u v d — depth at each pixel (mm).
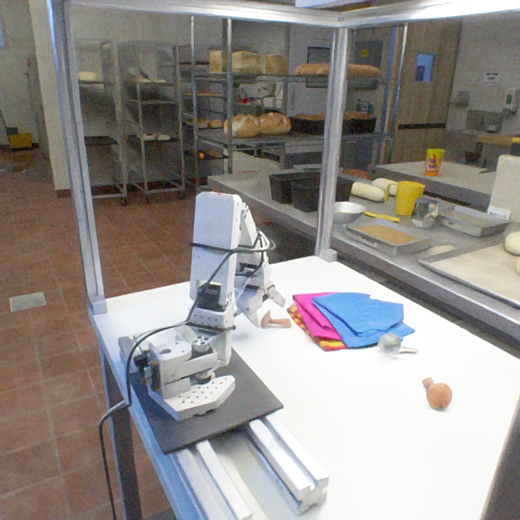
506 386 682
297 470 478
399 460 544
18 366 2144
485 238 1397
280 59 2556
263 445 513
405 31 2620
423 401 647
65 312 2643
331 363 726
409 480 516
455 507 483
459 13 701
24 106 8125
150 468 1608
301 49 5886
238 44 9185
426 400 649
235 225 542
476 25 4709
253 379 610
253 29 8586
